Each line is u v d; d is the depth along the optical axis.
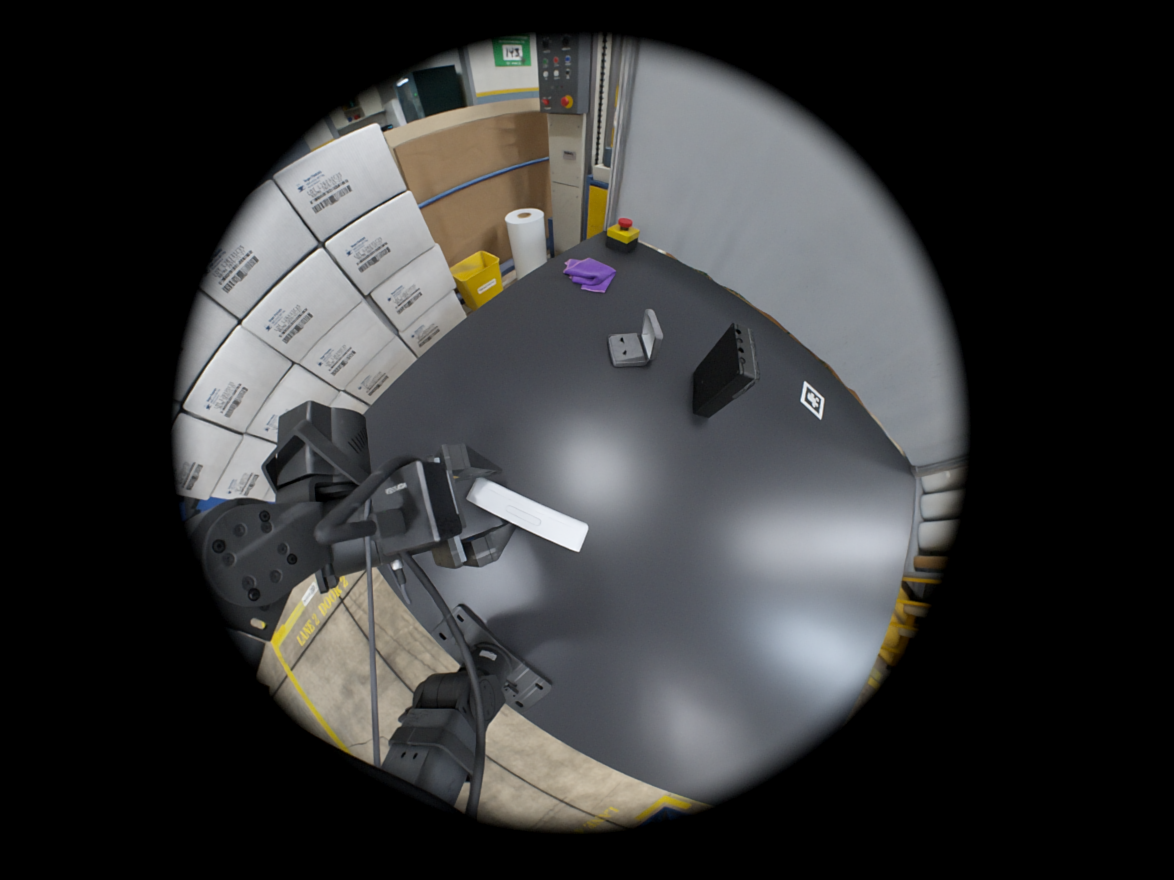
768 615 0.271
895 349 0.275
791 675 0.224
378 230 0.434
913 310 0.205
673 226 0.490
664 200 0.442
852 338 0.353
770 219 0.321
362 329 0.590
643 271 0.526
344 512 0.067
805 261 0.332
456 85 1.496
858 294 0.284
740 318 0.481
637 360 0.410
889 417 0.364
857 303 0.297
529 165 1.043
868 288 0.259
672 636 0.272
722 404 0.334
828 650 0.230
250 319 0.283
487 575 0.304
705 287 0.515
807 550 0.303
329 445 0.121
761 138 0.208
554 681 0.250
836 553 0.295
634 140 0.350
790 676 0.224
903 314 0.228
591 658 0.263
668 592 0.296
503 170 0.955
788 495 0.339
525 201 1.268
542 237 1.185
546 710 0.231
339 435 0.136
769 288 0.438
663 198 0.439
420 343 0.846
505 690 0.229
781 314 0.468
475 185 0.941
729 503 0.338
